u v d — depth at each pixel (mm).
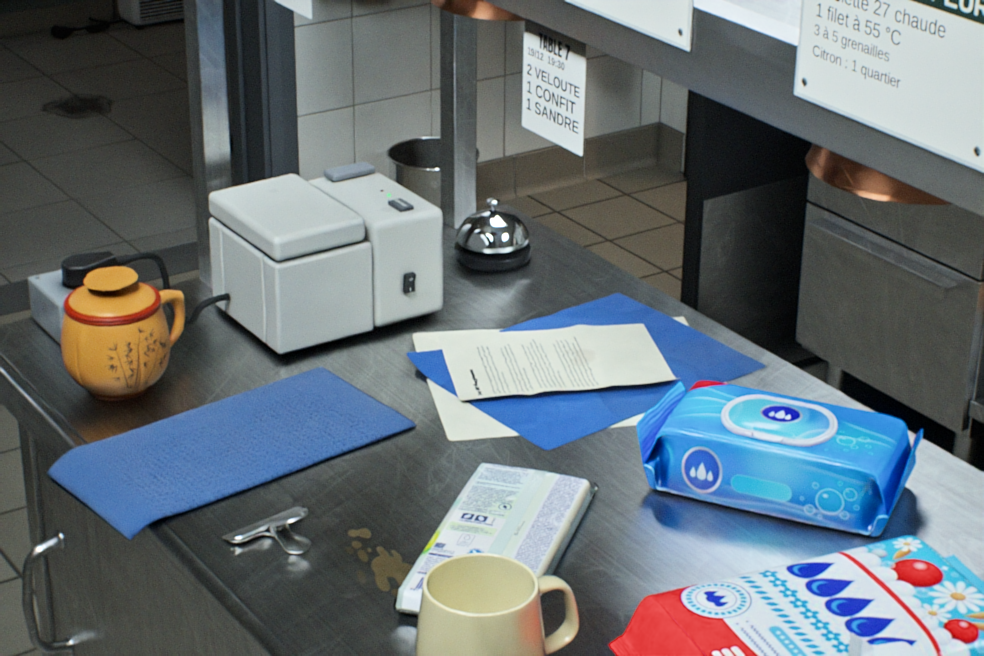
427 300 1993
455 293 2065
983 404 3367
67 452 1742
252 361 1917
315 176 4429
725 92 1245
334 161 4443
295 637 1496
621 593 1554
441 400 1846
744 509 1666
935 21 1069
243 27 4273
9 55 5713
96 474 1706
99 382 1810
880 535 1637
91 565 1960
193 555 1600
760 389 1873
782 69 1186
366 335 1972
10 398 1885
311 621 1515
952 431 3701
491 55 4579
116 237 4504
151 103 5343
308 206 1936
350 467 1731
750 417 1677
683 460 1672
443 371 1898
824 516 1638
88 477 1706
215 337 1965
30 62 5656
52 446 1810
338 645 1487
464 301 2047
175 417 1802
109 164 4924
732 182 3627
